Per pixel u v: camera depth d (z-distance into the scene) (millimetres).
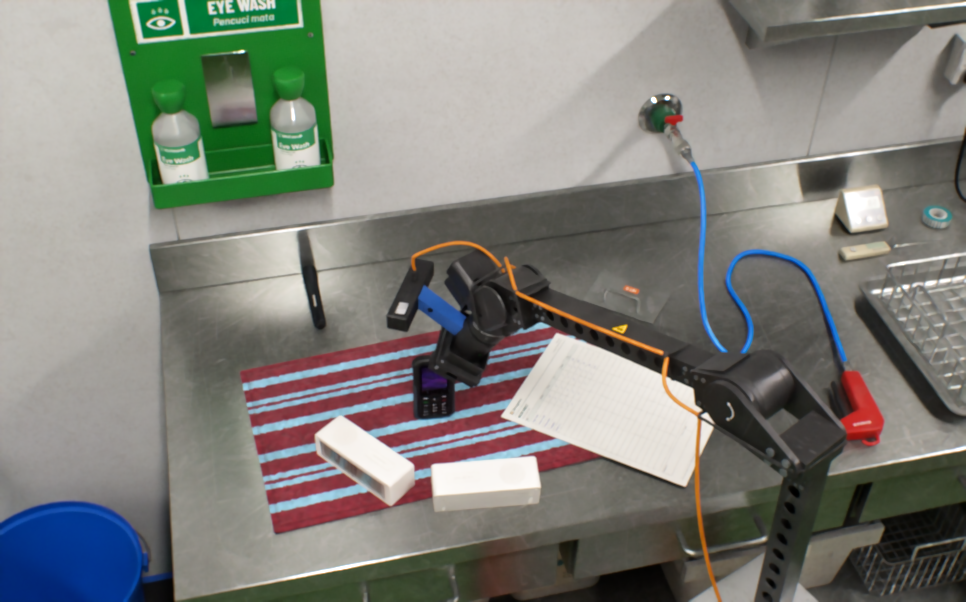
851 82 2060
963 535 2336
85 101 1725
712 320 1940
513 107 1919
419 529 1605
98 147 1781
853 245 2100
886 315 1956
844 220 2133
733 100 2022
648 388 1811
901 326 1935
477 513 1627
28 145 1750
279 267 1993
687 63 1946
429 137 1917
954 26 2033
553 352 1868
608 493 1658
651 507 1641
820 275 2034
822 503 1788
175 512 1620
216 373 1827
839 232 2128
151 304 2005
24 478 2205
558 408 1775
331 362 1844
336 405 1774
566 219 2080
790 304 1974
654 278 2020
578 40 1864
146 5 1642
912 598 2303
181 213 1897
